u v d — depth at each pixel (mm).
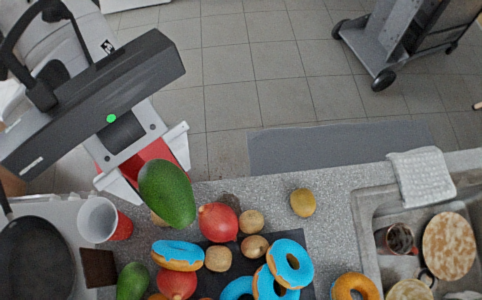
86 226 442
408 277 641
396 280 640
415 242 673
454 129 1620
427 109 1671
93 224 465
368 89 1716
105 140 228
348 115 1646
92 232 449
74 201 550
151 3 1946
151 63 149
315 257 509
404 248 608
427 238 665
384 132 1600
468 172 561
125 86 148
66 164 1539
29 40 181
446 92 1726
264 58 1797
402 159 569
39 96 127
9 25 177
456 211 700
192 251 445
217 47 1834
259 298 418
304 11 1971
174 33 1890
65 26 187
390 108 1668
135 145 259
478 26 2024
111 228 523
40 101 129
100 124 153
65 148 147
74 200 551
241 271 499
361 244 512
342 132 1599
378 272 493
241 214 506
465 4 1269
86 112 142
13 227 487
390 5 1438
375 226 692
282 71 1759
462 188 561
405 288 612
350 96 1695
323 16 1955
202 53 1816
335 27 1729
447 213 680
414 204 532
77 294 480
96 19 209
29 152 131
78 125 143
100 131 225
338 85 1724
